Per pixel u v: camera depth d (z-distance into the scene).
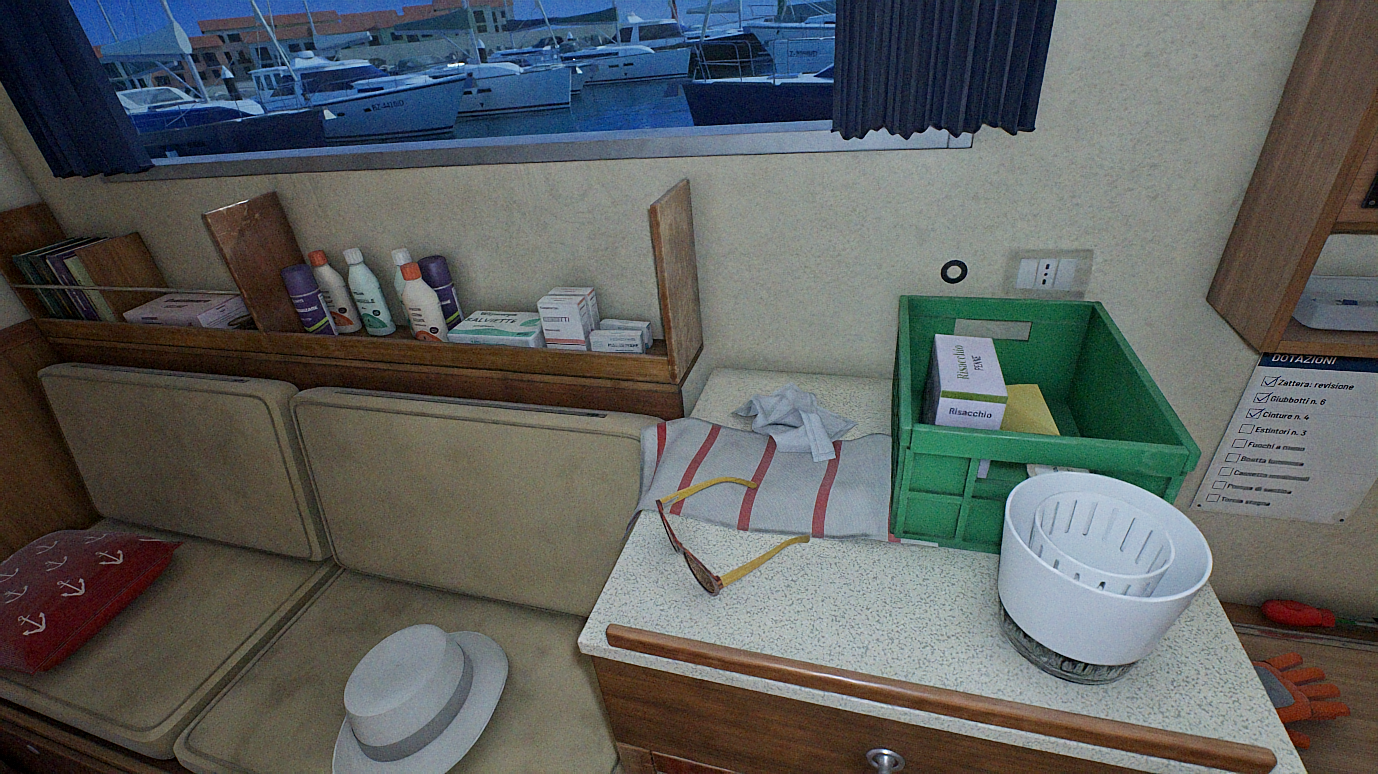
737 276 0.962
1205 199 0.731
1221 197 0.725
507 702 0.973
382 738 0.844
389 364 1.078
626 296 1.039
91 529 1.438
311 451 1.142
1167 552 0.482
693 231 0.937
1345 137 0.558
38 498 1.371
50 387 1.329
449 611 1.139
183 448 1.253
